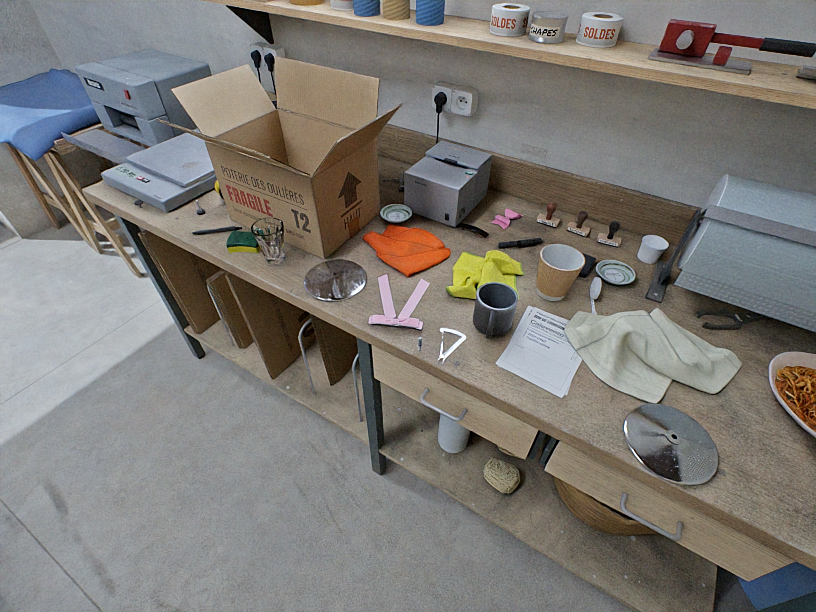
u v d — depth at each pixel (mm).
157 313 2228
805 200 826
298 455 1688
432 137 1420
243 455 1685
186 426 1770
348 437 1746
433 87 1307
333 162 1006
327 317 1016
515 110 1257
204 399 1863
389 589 1372
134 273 2414
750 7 879
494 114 1298
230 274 1334
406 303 1025
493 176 1382
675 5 937
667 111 1060
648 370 888
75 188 2103
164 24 1834
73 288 2354
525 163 1298
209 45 1766
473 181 1229
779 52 845
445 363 900
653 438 767
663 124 1081
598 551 1263
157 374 1954
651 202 1171
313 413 1822
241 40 1658
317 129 1225
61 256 2550
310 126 1231
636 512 846
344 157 1048
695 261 916
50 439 1721
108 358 2015
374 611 1331
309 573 1401
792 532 673
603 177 1238
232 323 1685
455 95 1285
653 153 1132
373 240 1187
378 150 1571
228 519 1515
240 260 1134
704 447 760
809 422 763
